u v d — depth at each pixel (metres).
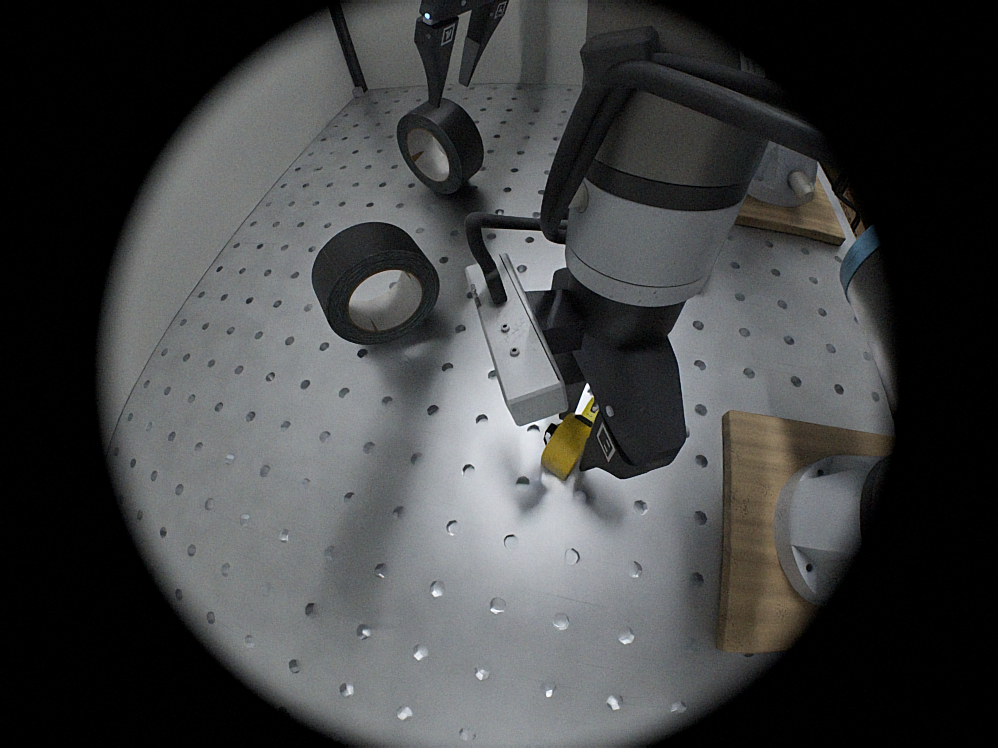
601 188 0.110
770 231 0.427
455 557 0.289
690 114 0.080
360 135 0.636
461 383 0.365
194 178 0.439
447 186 0.495
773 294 0.380
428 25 0.269
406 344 0.394
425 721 0.232
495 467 0.321
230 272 0.488
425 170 0.503
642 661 0.240
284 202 0.556
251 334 0.426
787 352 0.345
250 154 0.524
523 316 0.159
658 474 0.304
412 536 0.300
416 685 0.245
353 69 0.693
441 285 0.430
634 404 0.159
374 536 0.302
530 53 0.621
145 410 0.389
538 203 0.485
